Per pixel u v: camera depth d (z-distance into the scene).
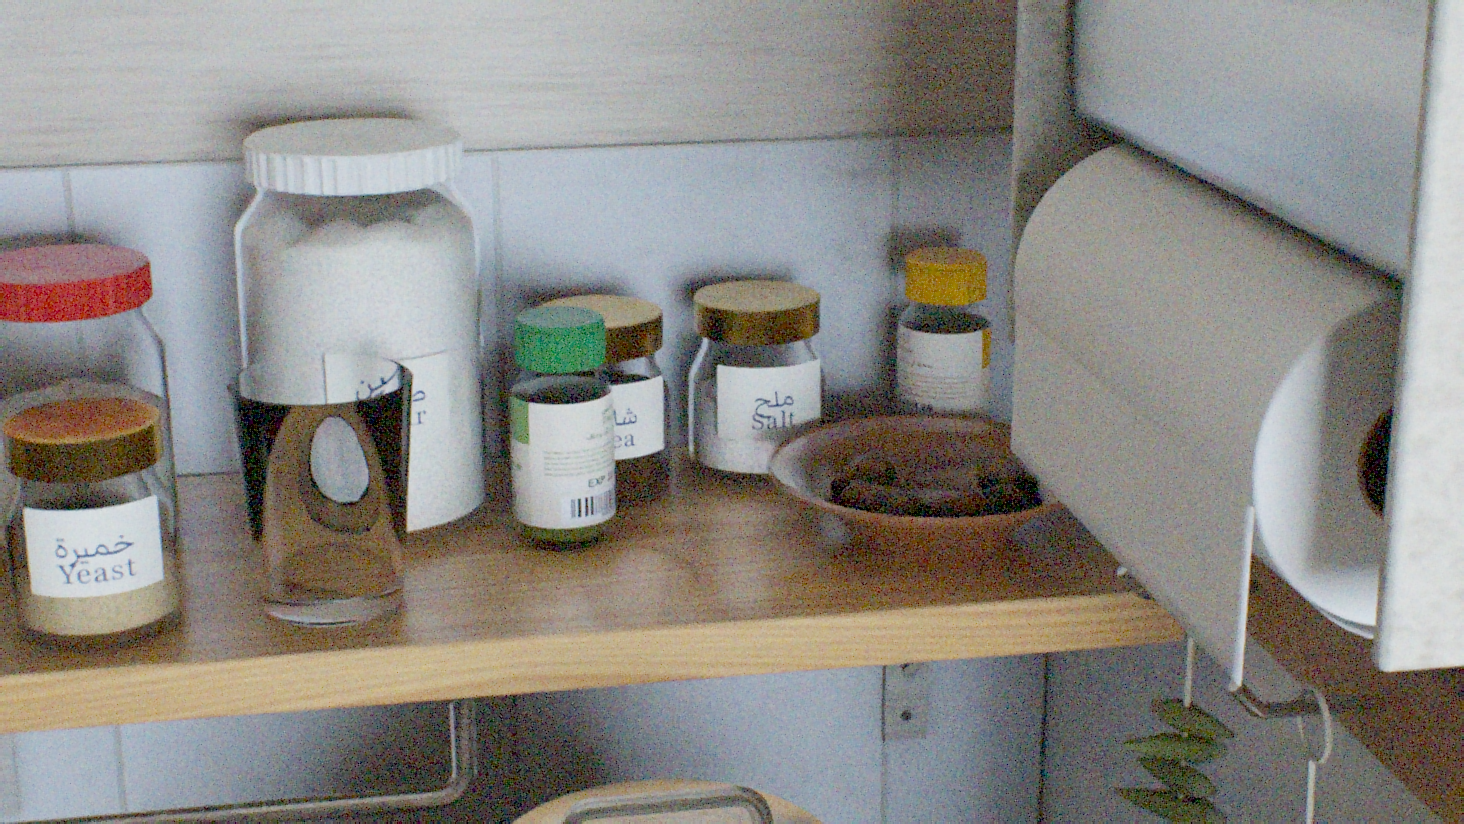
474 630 0.930
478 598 0.963
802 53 1.125
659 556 1.011
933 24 1.133
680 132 1.125
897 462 1.078
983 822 1.263
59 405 0.930
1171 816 0.928
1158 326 0.718
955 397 1.113
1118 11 0.816
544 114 1.110
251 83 1.080
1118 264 0.763
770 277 1.148
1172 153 0.775
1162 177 0.793
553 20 1.098
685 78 1.118
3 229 1.071
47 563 0.895
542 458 1.001
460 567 0.998
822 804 1.241
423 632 0.928
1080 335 0.782
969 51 1.141
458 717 0.937
